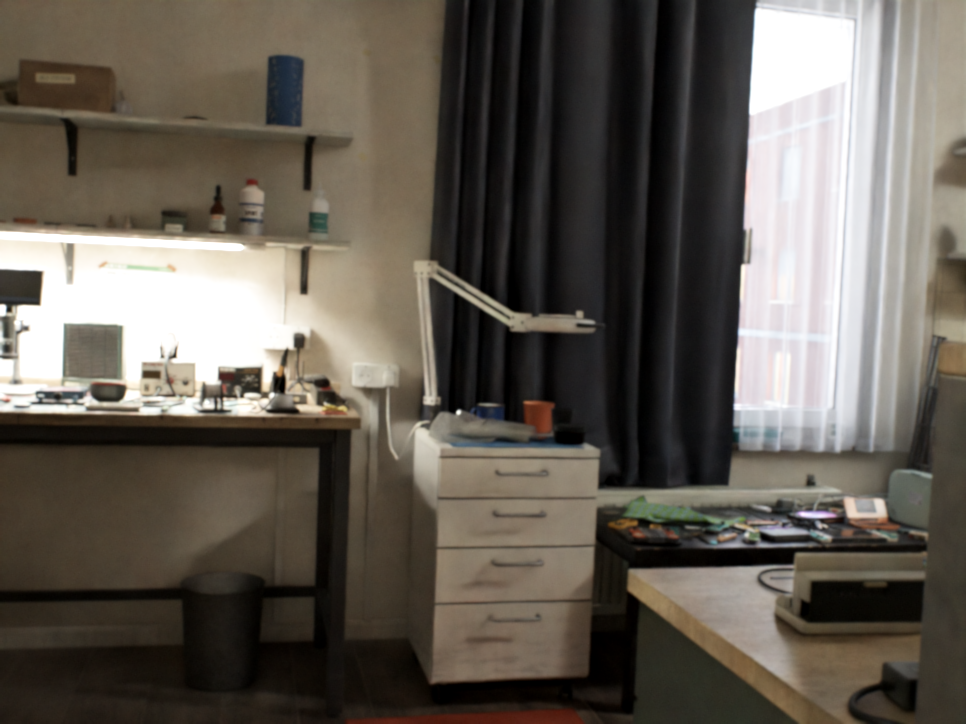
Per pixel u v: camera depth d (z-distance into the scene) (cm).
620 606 331.2
